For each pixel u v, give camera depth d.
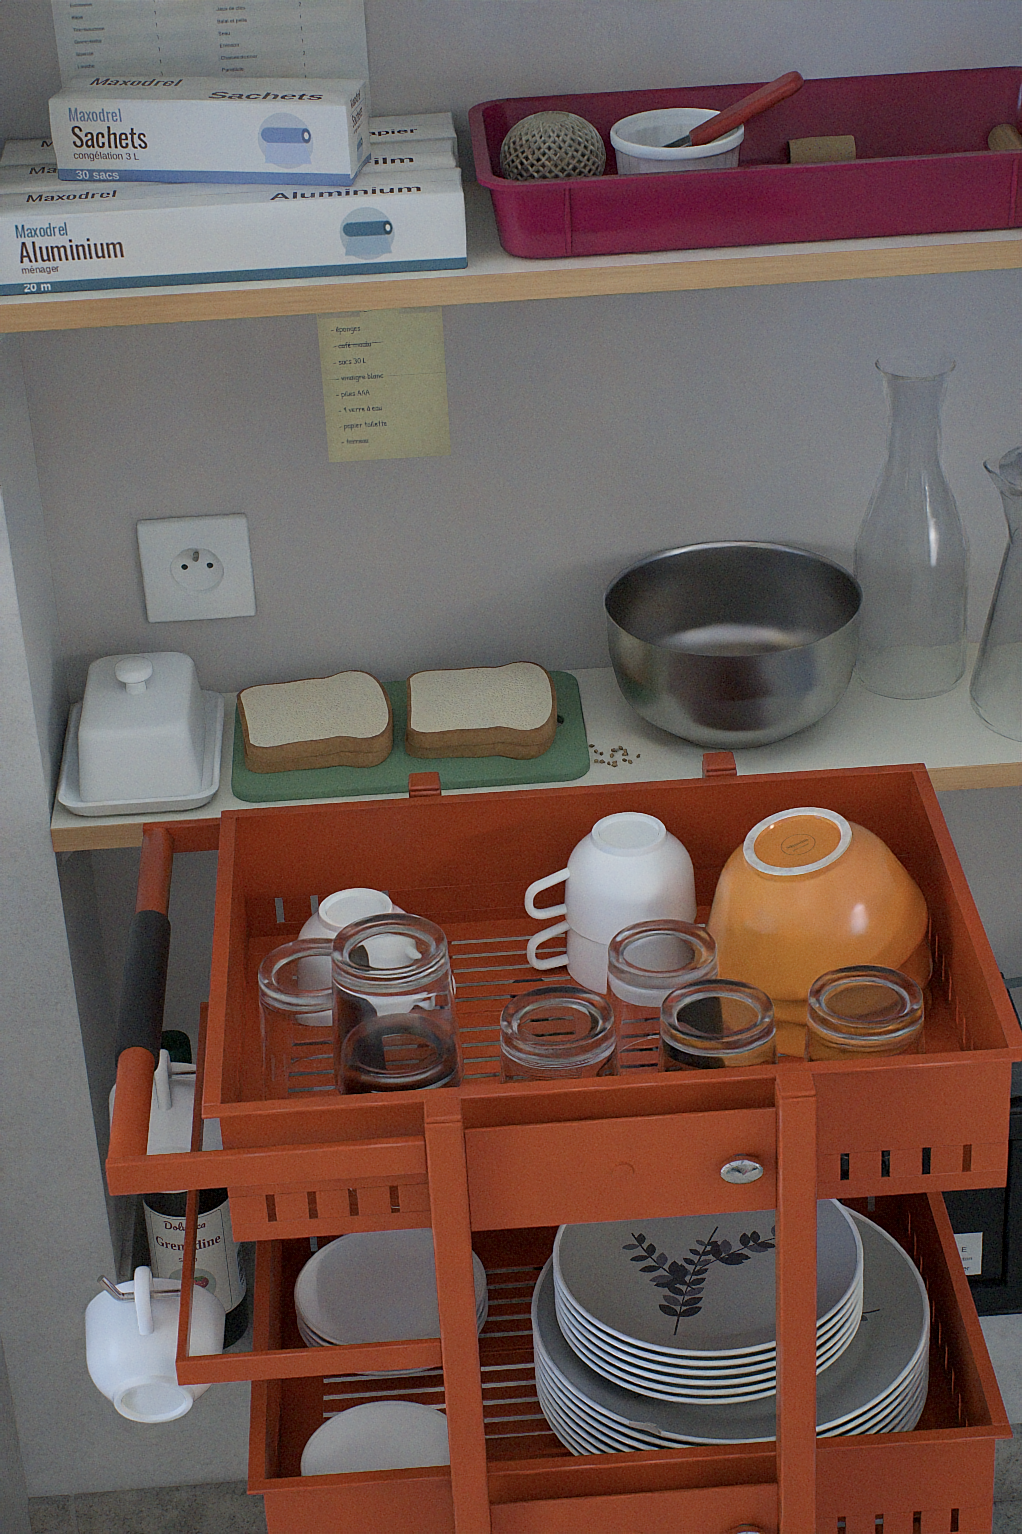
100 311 1.894
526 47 2.019
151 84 1.929
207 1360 1.728
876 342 2.141
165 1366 1.789
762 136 2.046
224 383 2.128
